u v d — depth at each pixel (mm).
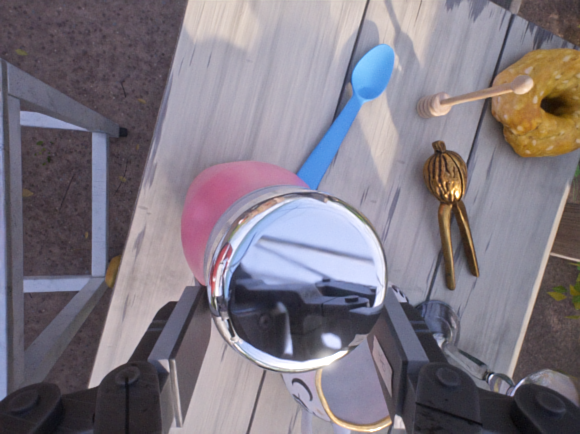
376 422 269
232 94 298
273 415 343
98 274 908
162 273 300
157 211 293
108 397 76
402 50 335
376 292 102
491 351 407
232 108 300
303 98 315
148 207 291
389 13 327
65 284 891
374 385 322
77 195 1060
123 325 296
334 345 100
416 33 337
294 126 316
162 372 89
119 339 297
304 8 306
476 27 353
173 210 296
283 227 92
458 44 350
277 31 302
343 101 325
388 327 99
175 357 88
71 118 621
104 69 1041
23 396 74
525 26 368
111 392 77
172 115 288
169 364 88
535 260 408
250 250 90
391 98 338
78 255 1078
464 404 75
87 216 1073
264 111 307
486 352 405
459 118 360
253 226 91
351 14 318
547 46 378
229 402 329
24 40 983
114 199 1087
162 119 286
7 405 74
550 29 1448
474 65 358
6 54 976
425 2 336
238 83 299
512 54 368
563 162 403
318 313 97
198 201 152
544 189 400
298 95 313
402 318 103
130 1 1039
